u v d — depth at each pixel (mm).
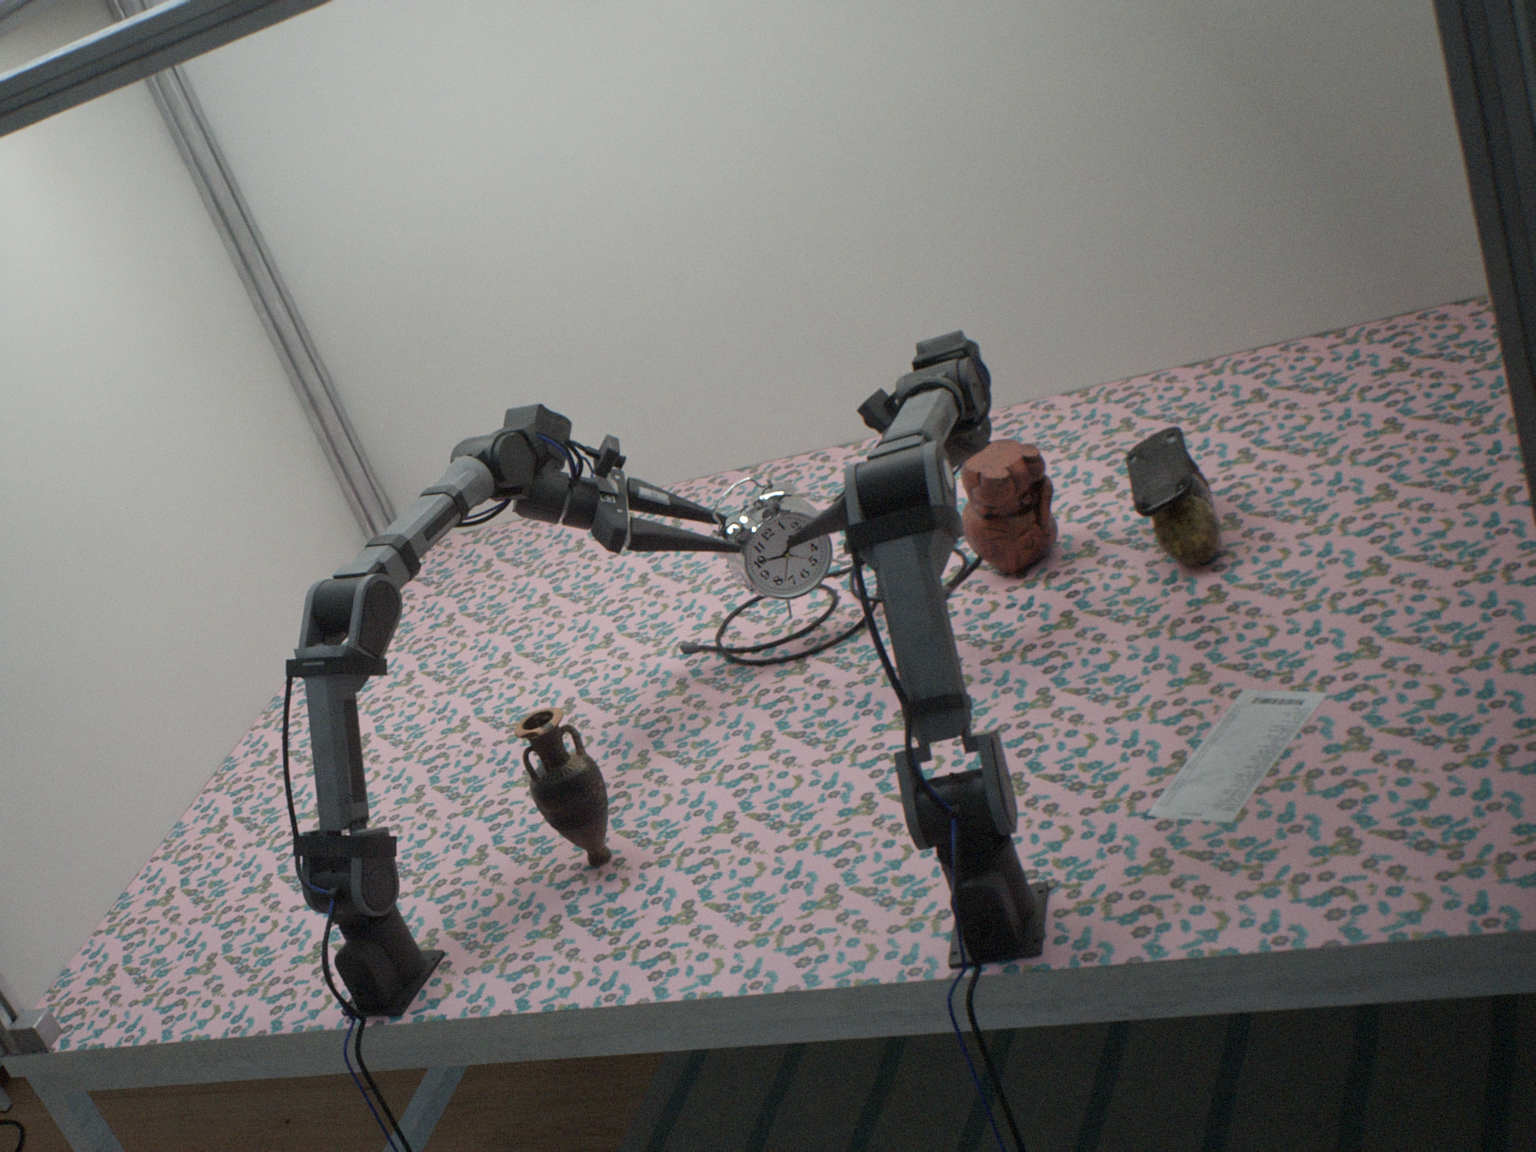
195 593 2875
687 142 2709
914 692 1800
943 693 1789
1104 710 2073
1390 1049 2694
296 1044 2233
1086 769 2003
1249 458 2366
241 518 2983
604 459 2326
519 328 2966
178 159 2960
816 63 2585
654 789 2321
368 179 2918
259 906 2490
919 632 1791
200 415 2932
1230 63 2404
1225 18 2378
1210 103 2437
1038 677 2175
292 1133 3610
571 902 2200
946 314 2711
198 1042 2296
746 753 2300
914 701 1793
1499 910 1616
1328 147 2416
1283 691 1971
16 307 2643
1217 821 1852
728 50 2617
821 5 2541
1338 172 2428
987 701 2178
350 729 2131
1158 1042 2884
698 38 2623
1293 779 1857
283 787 2735
